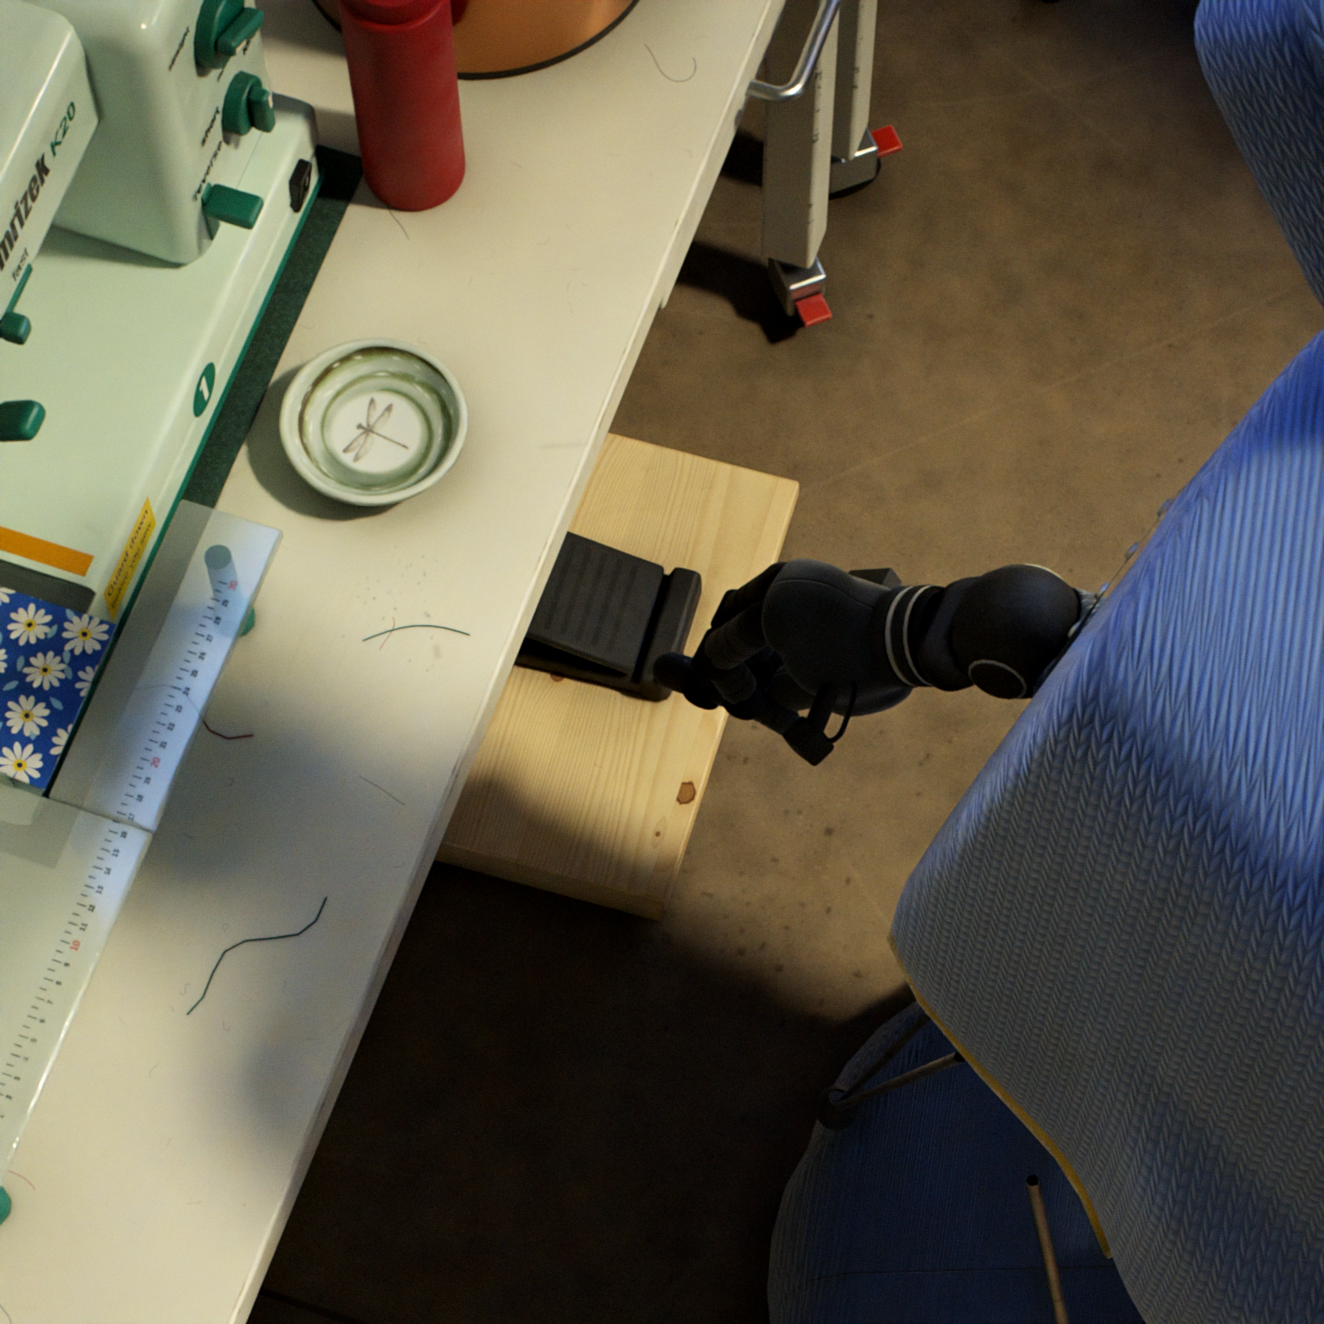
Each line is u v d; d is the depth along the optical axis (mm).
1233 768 1342
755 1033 2578
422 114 1863
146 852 1822
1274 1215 1529
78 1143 1771
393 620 1865
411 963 2595
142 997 1796
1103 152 2820
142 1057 1785
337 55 1978
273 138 1873
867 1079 2317
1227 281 2782
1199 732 1346
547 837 2529
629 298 1928
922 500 2719
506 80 1973
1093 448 2734
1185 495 1415
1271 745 1338
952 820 1595
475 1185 2540
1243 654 1346
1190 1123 1540
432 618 1865
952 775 2644
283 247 1909
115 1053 1786
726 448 2734
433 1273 2518
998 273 2784
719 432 2738
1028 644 2069
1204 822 1354
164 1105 1777
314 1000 1795
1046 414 2743
